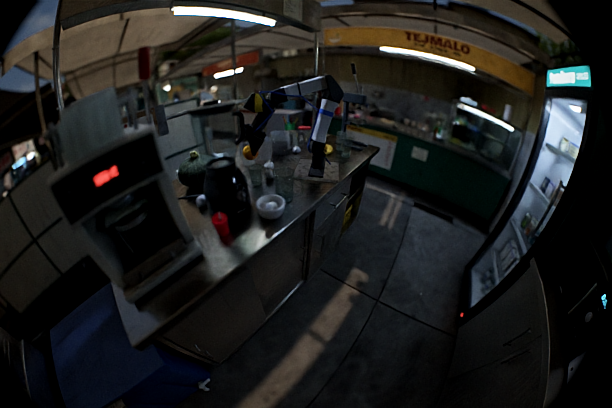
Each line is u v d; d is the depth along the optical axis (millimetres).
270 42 3402
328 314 1128
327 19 1866
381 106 4047
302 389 720
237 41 2931
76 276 1035
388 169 2426
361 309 1140
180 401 512
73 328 308
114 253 357
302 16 824
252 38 2870
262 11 643
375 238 1704
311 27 933
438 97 2985
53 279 735
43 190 610
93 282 1063
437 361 707
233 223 608
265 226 598
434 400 484
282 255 815
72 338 268
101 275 1156
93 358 263
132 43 1411
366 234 1752
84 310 407
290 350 928
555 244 245
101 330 377
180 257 398
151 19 981
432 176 2029
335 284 1324
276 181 838
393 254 1530
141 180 303
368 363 819
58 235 818
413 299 1145
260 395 681
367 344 926
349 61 3865
